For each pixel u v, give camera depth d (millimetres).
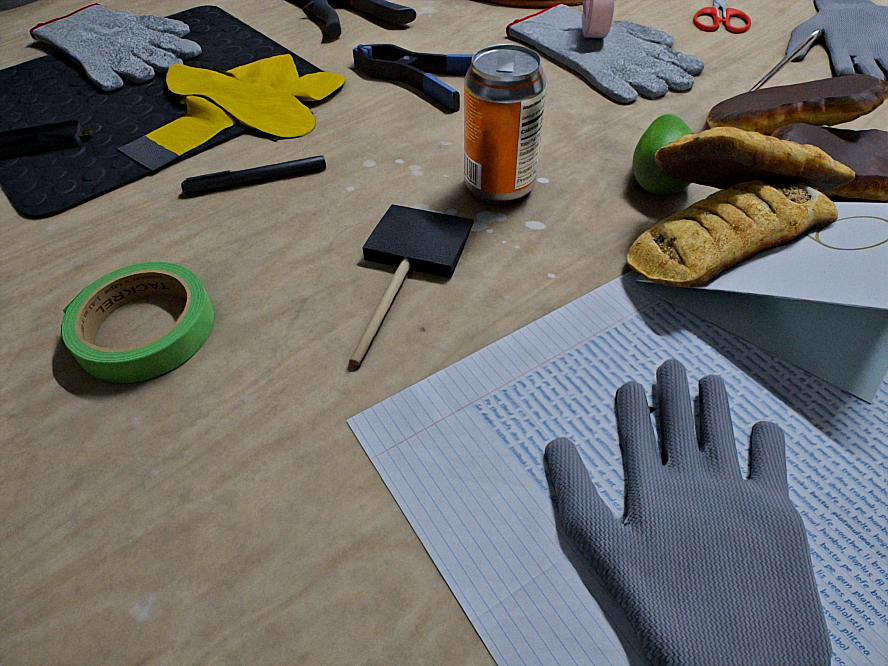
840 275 393
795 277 407
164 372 434
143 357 416
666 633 294
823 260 411
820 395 406
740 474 358
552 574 335
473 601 327
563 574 335
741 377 418
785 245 441
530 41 748
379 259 507
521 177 522
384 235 507
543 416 402
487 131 488
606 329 449
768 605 304
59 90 707
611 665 305
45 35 778
